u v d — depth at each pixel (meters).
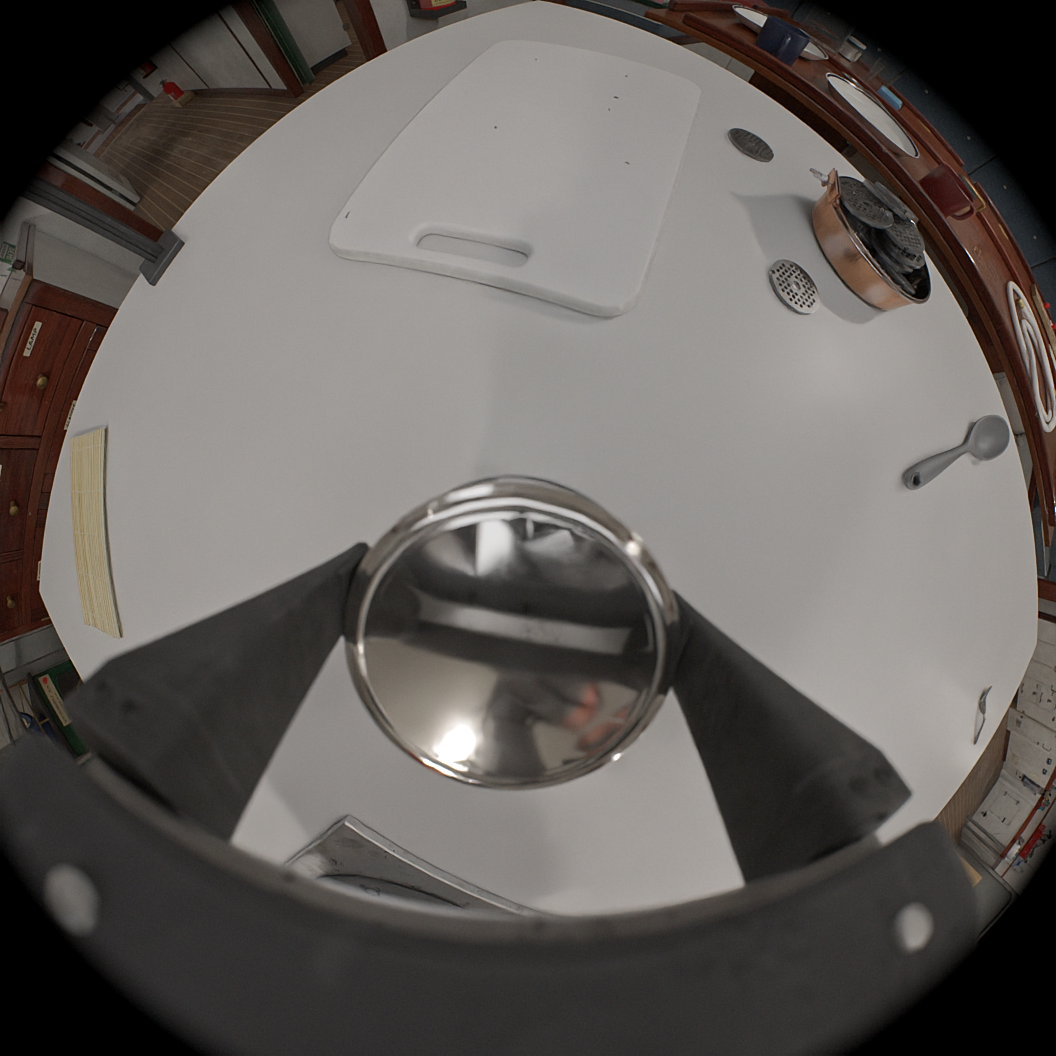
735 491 0.242
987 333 0.231
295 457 0.241
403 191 0.200
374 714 0.089
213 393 0.234
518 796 0.273
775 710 0.055
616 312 0.218
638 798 0.274
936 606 0.253
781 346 0.227
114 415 0.233
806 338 0.225
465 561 0.084
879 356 0.224
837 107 0.149
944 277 0.394
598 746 0.090
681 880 0.294
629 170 0.196
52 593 0.262
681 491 0.242
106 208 0.249
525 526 0.083
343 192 0.211
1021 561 0.246
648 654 0.087
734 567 0.249
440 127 0.189
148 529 0.248
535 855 0.284
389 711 0.089
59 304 0.204
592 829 0.279
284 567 0.251
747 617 0.253
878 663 0.260
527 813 0.276
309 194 0.210
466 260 0.209
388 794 0.276
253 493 0.244
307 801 0.281
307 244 0.218
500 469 0.242
